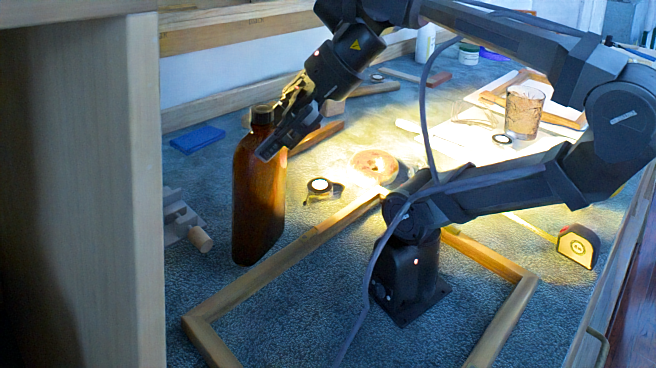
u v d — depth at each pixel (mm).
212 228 649
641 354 1398
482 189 462
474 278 588
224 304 513
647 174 995
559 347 497
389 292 519
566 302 559
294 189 754
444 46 478
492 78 1380
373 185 760
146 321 242
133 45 211
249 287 540
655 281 1700
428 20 492
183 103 948
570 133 1020
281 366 457
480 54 1615
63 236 335
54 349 401
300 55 1233
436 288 562
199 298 530
